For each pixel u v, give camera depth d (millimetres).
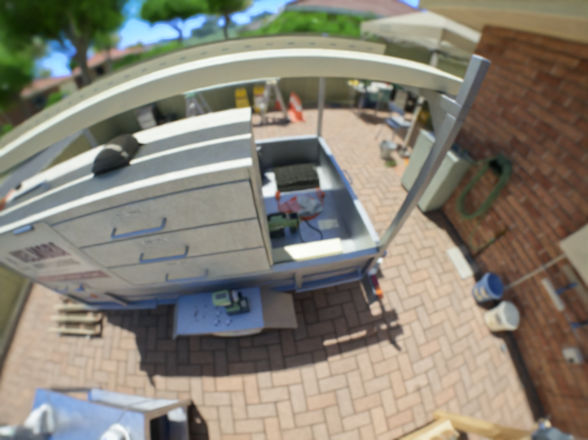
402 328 1433
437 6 915
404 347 1333
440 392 1057
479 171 1426
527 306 1061
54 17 2103
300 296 1656
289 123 3749
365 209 2260
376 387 1165
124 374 1141
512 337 1170
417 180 594
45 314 1321
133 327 1414
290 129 3570
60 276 630
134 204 432
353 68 353
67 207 371
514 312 1162
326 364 1305
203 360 1307
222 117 617
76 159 568
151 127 3784
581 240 588
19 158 270
